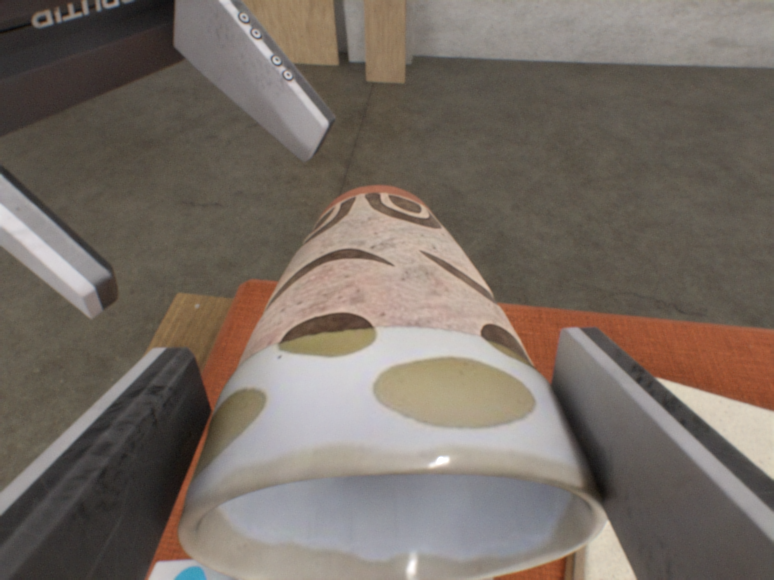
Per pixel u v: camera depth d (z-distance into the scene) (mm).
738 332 453
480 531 115
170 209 1873
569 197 1863
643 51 2487
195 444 90
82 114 2344
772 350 440
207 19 129
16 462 1240
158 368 83
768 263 1617
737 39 2380
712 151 2029
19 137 2221
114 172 2036
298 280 112
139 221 1831
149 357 88
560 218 1787
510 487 116
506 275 1611
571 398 89
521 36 2510
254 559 100
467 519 119
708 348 442
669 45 2445
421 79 2504
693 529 56
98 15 124
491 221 1786
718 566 52
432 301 99
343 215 136
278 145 2143
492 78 2491
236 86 141
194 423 90
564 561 334
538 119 2228
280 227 1792
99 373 1402
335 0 2501
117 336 1486
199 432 92
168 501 79
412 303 97
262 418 77
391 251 114
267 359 89
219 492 71
